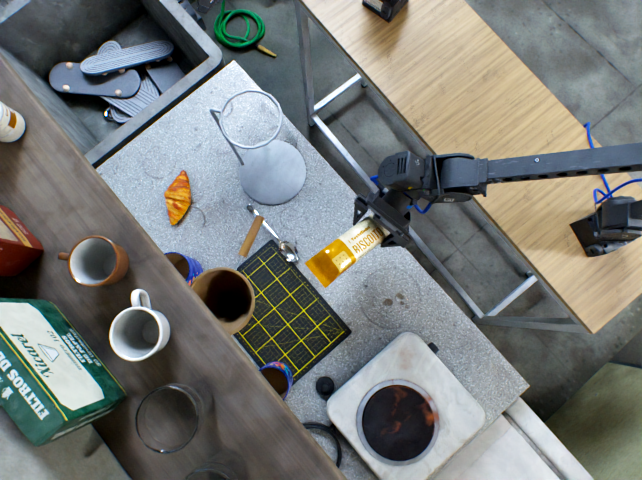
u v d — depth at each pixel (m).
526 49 2.054
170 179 1.055
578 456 1.484
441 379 0.919
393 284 1.009
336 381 0.977
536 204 1.069
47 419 0.397
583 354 1.838
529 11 2.084
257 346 0.989
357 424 0.904
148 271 0.547
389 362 0.926
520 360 1.838
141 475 0.511
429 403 0.906
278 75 2.052
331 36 1.156
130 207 1.046
